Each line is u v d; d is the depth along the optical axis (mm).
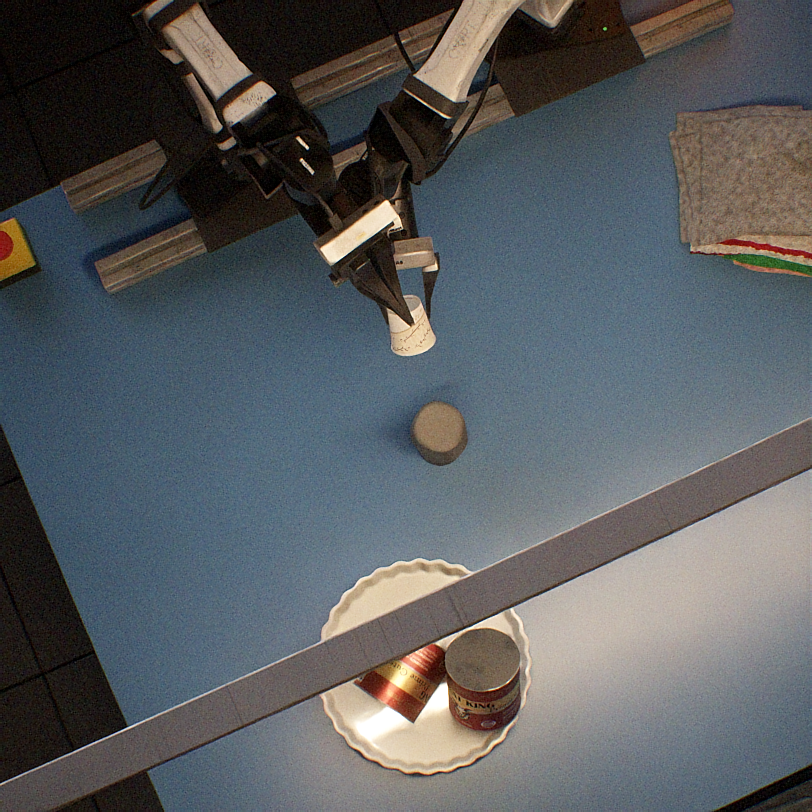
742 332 2557
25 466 2557
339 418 2554
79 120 3374
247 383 2566
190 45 2149
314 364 2568
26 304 2594
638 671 2486
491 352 2563
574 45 2578
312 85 2599
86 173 2581
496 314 2571
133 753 1443
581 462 2534
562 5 2411
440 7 3388
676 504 1462
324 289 2584
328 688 1447
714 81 2617
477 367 2560
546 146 2609
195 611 2517
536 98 2572
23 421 2567
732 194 2529
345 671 1448
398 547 2523
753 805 3141
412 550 2522
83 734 3192
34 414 2568
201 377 2569
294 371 2567
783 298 2563
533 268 2580
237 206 2560
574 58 2580
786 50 2622
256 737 2487
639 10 2638
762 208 2519
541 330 2566
